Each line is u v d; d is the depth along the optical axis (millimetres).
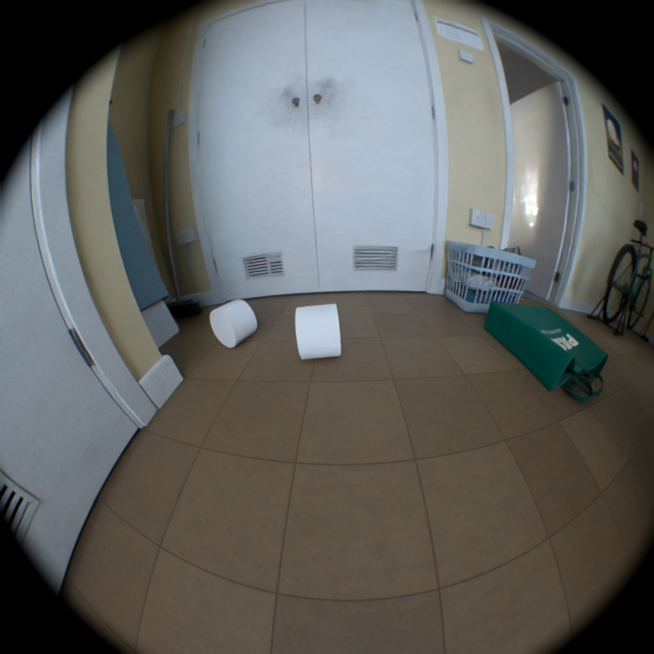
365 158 598
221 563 120
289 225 787
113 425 205
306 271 920
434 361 455
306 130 515
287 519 185
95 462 140
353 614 82
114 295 221
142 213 539
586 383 244
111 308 217
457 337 551
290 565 134
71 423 114
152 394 316
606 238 464
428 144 523
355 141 550
